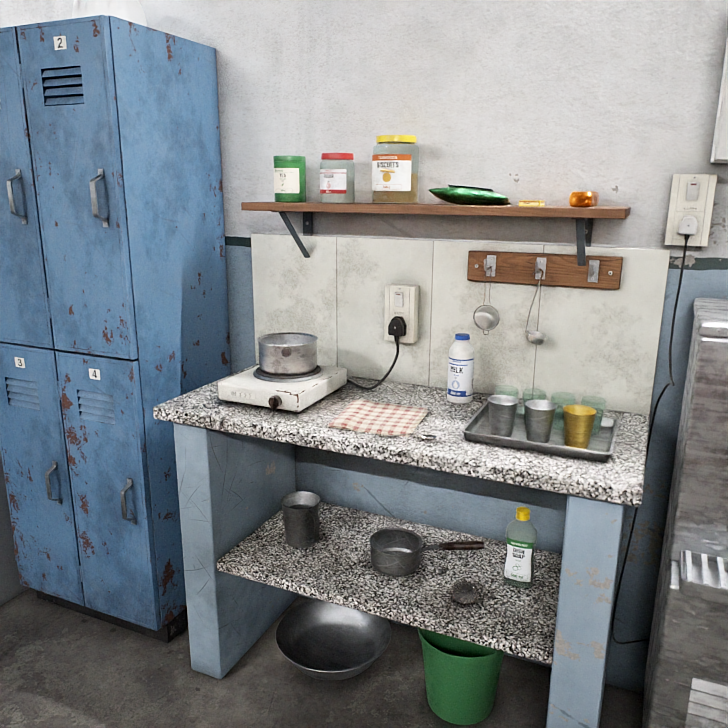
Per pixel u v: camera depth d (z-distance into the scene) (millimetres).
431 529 2024
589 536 1372
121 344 1804
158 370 1893
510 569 1727
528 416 1485
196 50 1887
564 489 1328
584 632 1427
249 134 1991
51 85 1692
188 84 1873
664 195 1575
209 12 1951
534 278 1718
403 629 2169
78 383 1908
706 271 1577
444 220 1808
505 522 1946
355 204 1690
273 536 1977
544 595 1698
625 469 1366
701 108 1503
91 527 2034
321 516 2100
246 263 2104
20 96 1743
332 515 2107
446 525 2030
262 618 2121
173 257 1897
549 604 1661
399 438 1528
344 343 2017
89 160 1699
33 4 2208
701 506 1381
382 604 1657
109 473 1944
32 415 2024
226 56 1962
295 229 2003
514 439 1459
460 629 1567
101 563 2055
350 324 1993
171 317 1918
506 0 1616
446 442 1506
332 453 2140
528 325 1774
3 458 2132
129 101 1680
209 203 2018
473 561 1851
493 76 1670
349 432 1563
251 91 1955
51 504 2087
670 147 1547
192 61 1877
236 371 2221
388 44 1758
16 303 1936
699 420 1343
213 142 2003
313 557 1866
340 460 2134
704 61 1480
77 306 1838
